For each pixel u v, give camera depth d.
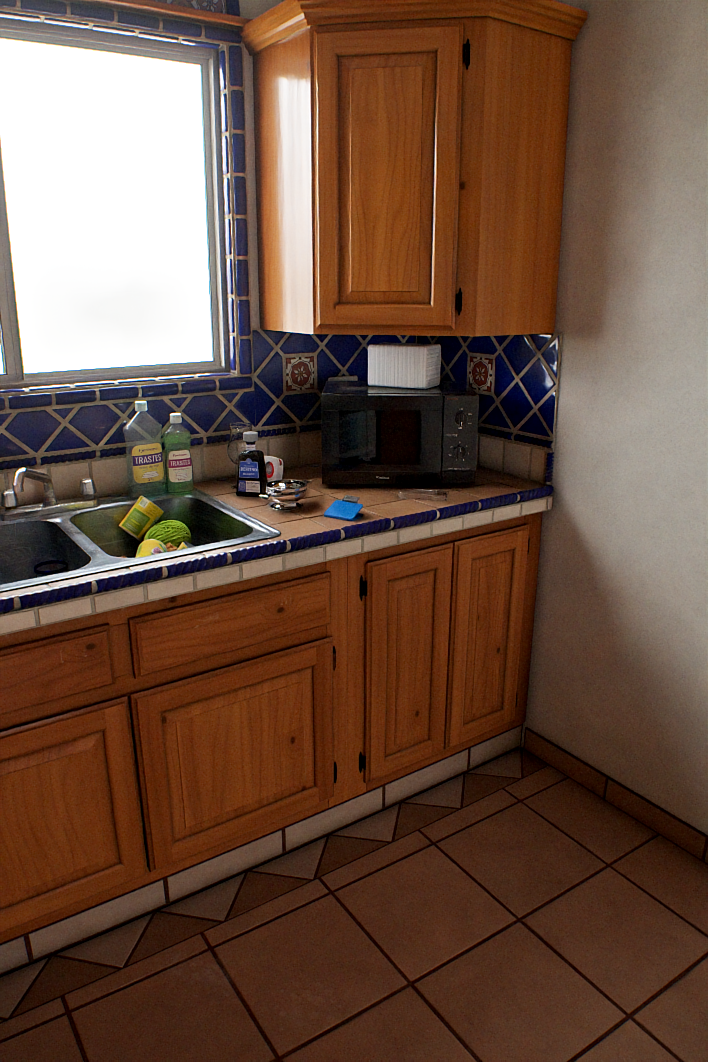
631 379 1.993
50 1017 1.590
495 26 1.799
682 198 1.783
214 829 1.896
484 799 2.321
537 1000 1.641
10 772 1.557
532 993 1.658
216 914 1.882
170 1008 1.620
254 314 2.307
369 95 1.861
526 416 2.313
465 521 2.103
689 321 1.828
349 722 2.093
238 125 2.112
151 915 1.878
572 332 2.124
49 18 1.792
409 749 2.231
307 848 2.115
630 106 1.847
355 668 2.055
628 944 1.783
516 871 2.025
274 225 2.155
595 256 2.016
